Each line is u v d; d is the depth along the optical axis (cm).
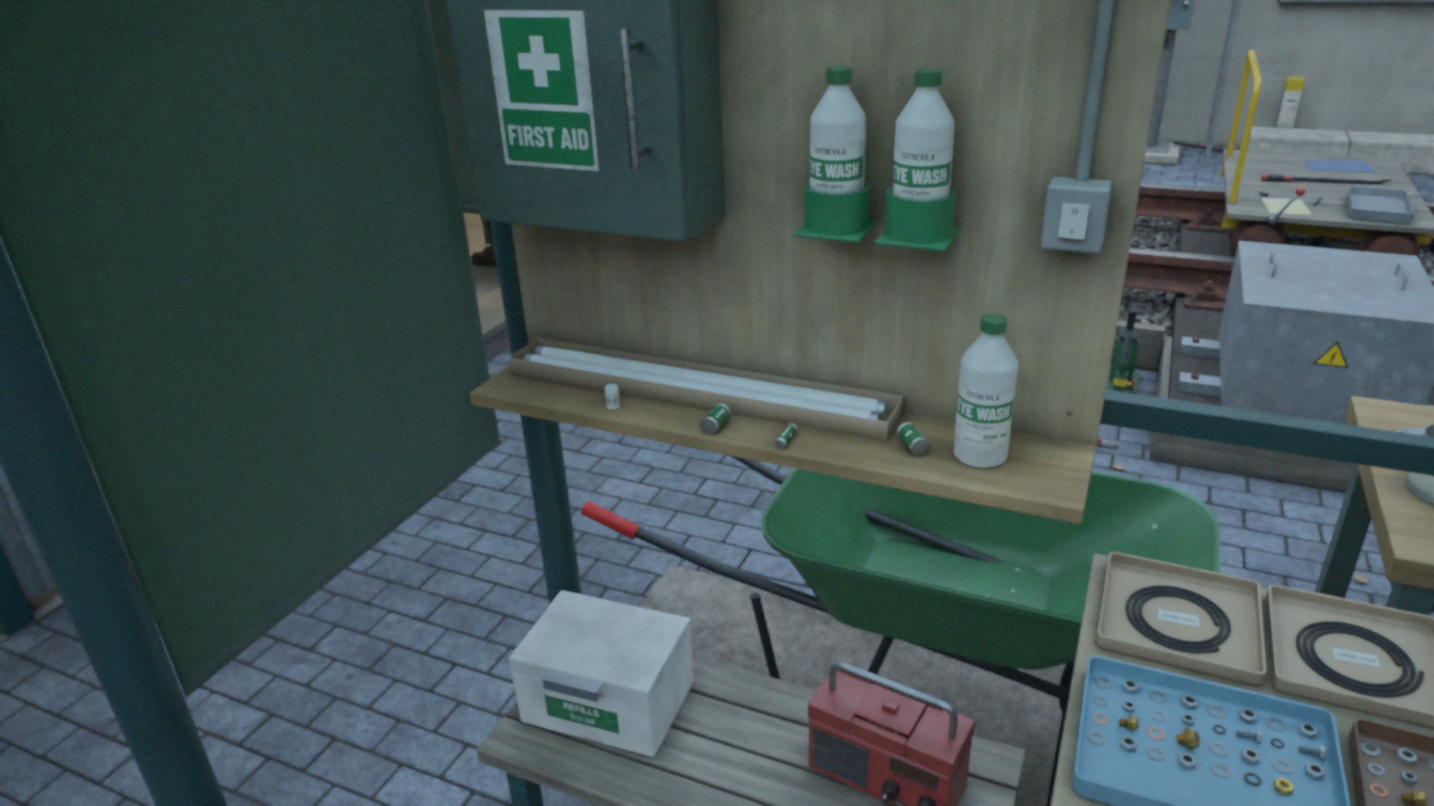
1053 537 215.4
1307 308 292.2
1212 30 659.5
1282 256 332.2
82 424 103.7
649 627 170.1
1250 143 636.3
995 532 220.6
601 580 278.5
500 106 130.7
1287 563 272.5
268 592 131.1
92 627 102.7
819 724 153.4
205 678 123.8
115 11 100.0
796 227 134.8
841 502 225.1
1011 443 131.7
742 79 128.5
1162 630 124.7
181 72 107.6
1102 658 117.1
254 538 127.4
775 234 136.6
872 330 137.0
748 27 125.1
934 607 182.8
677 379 146.7
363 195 135.4
